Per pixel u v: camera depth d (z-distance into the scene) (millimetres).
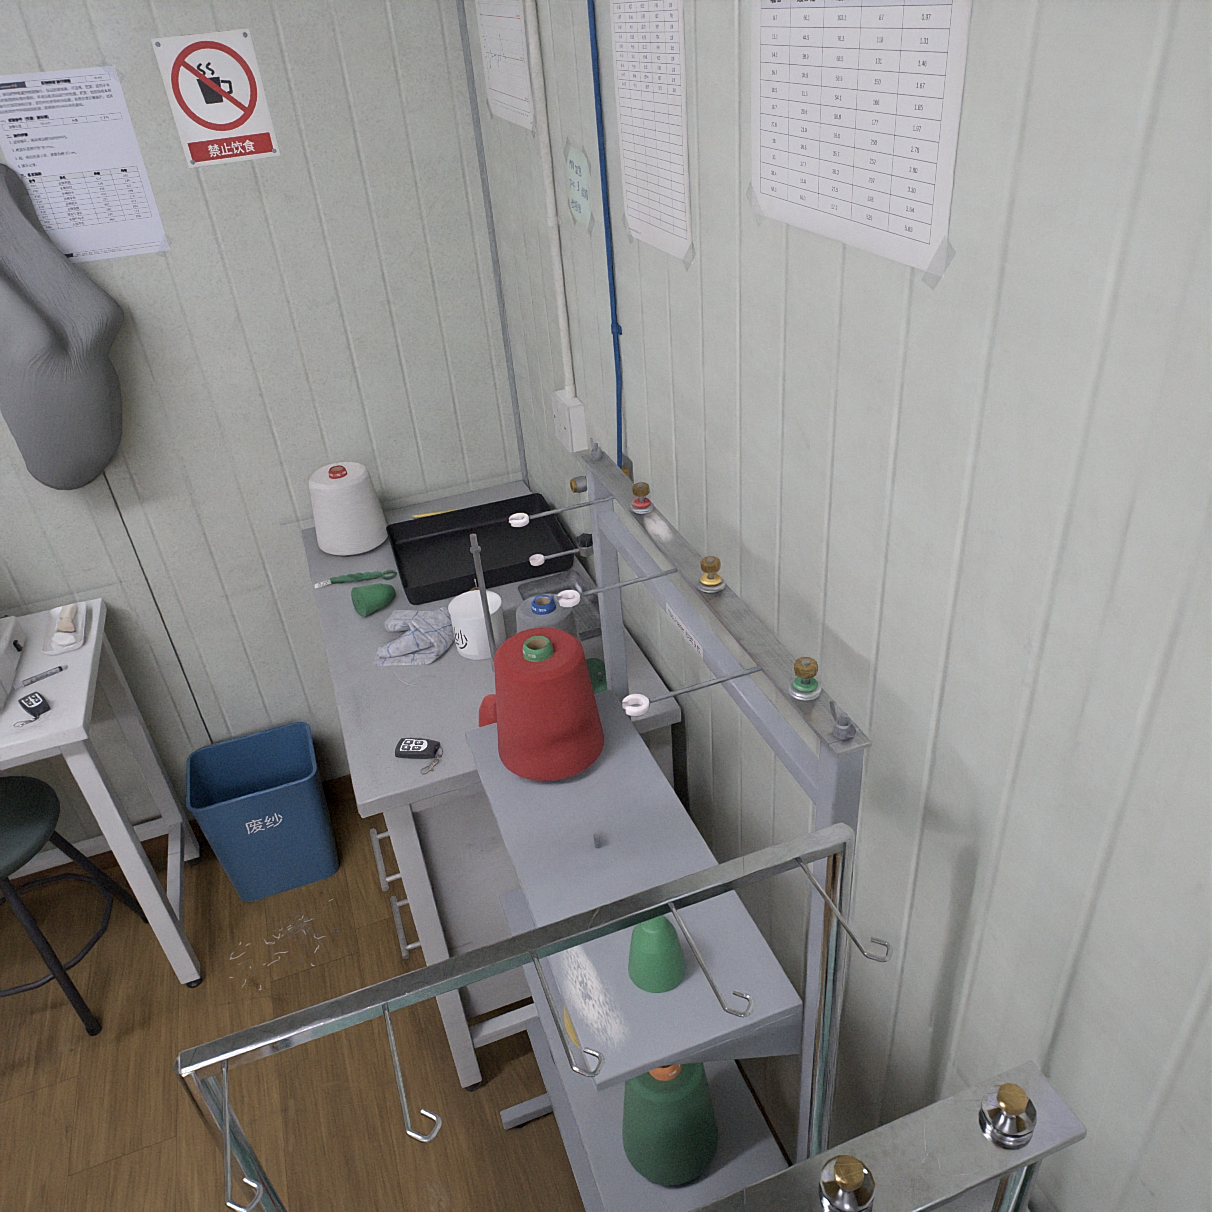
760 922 1456
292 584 2190
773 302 938
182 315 1838
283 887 2273
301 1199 1699
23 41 1559
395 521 2086
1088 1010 749
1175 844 619
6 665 1754
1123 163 529
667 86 1035
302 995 2045
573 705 1126
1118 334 561
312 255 1864
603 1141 1128
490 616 1601
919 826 927
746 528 1135
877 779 983
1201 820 594
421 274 1951
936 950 956
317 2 1667
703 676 1418
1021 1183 492
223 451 1990
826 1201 421
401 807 1427
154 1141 1806
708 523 1246
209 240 1791
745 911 995
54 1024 2033
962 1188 425
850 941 1154
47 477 1786
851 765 716
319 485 1893
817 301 861
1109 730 650
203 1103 515
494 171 1829
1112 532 603
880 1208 420
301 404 1997
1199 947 622
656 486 1403
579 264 1482
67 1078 1927
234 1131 538
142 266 1774
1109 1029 730
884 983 1091
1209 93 473
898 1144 442
